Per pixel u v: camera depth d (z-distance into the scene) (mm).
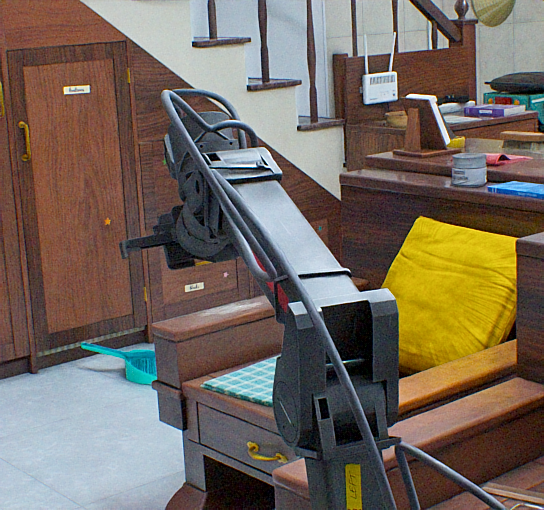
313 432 905
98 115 4073
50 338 4074
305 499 1819
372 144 4686
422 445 1946
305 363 879
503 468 2101
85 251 4119
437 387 2205
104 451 3333
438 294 2553
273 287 926
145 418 3578
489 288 2503
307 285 913
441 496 2001
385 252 2959
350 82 4749
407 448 902
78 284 4120
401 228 2898
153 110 4210
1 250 3911
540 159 2976
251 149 1077
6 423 3591
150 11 4142
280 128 4598
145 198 4243
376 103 4858
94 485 3103
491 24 6626
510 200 2608
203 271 4463
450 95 5107
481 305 2497
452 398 2229
